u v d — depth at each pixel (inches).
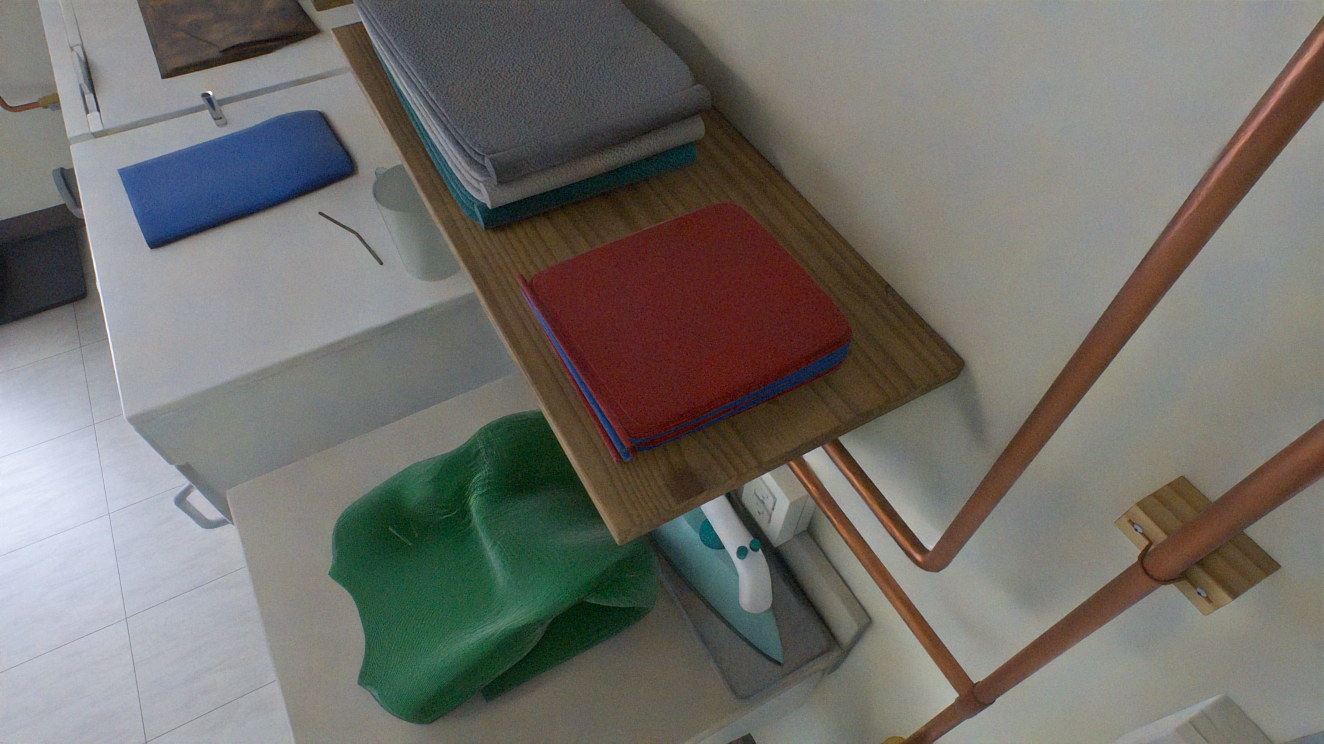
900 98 19.76
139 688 68.34
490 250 23.71
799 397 20.69
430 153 25.96
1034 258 17.96
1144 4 13.59
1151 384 16.49
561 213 24.71
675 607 37.32
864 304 22.64
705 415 19.54
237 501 40.24
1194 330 15.14
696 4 26.60
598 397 19.43
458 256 23.67
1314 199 12.48
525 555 35.02
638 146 24.32
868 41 19.97
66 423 84.19
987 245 19.11
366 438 42.58
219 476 48.42
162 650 70.26
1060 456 19.72
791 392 20.78
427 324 47.63
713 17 25.98
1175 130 13.96
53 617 71.91
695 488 19.07
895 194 21.40
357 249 49.34
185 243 49.44
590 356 20.17
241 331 45.33
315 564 38.30
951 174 19.24
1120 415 17.53
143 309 46.19
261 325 45.61
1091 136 15.46
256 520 39.63
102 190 52.21
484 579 37.04
